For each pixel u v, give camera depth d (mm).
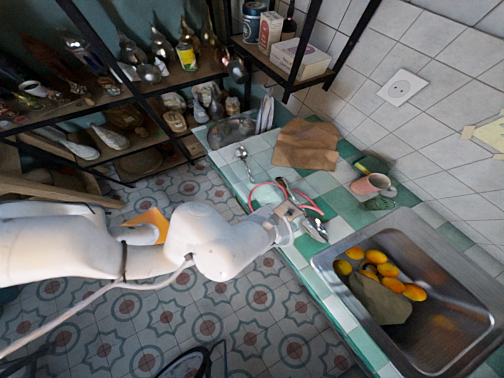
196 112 1057
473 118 363
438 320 487
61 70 772
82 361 982
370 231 517
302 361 994
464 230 512
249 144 660
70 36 652
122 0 693
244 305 1109
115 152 1051
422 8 335
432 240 507
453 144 415
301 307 1108
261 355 1003
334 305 436
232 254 204
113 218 1349
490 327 420
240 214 1375
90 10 680
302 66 490
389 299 531
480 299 443
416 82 397
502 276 470
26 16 628
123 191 1451
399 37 382
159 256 265
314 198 564
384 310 510
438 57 353
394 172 588
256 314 1089
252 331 1051
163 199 1424
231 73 639
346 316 426
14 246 145
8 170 748
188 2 784
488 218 446
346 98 572
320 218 535
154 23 800
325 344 1028
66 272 168
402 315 512
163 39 760
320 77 536
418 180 537
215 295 1131
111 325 1055
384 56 424
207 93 1067
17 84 749
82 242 177
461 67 336
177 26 847
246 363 987
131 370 968
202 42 946
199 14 842
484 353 396
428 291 563
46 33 686
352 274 591
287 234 330
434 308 525
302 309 1104
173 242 248
